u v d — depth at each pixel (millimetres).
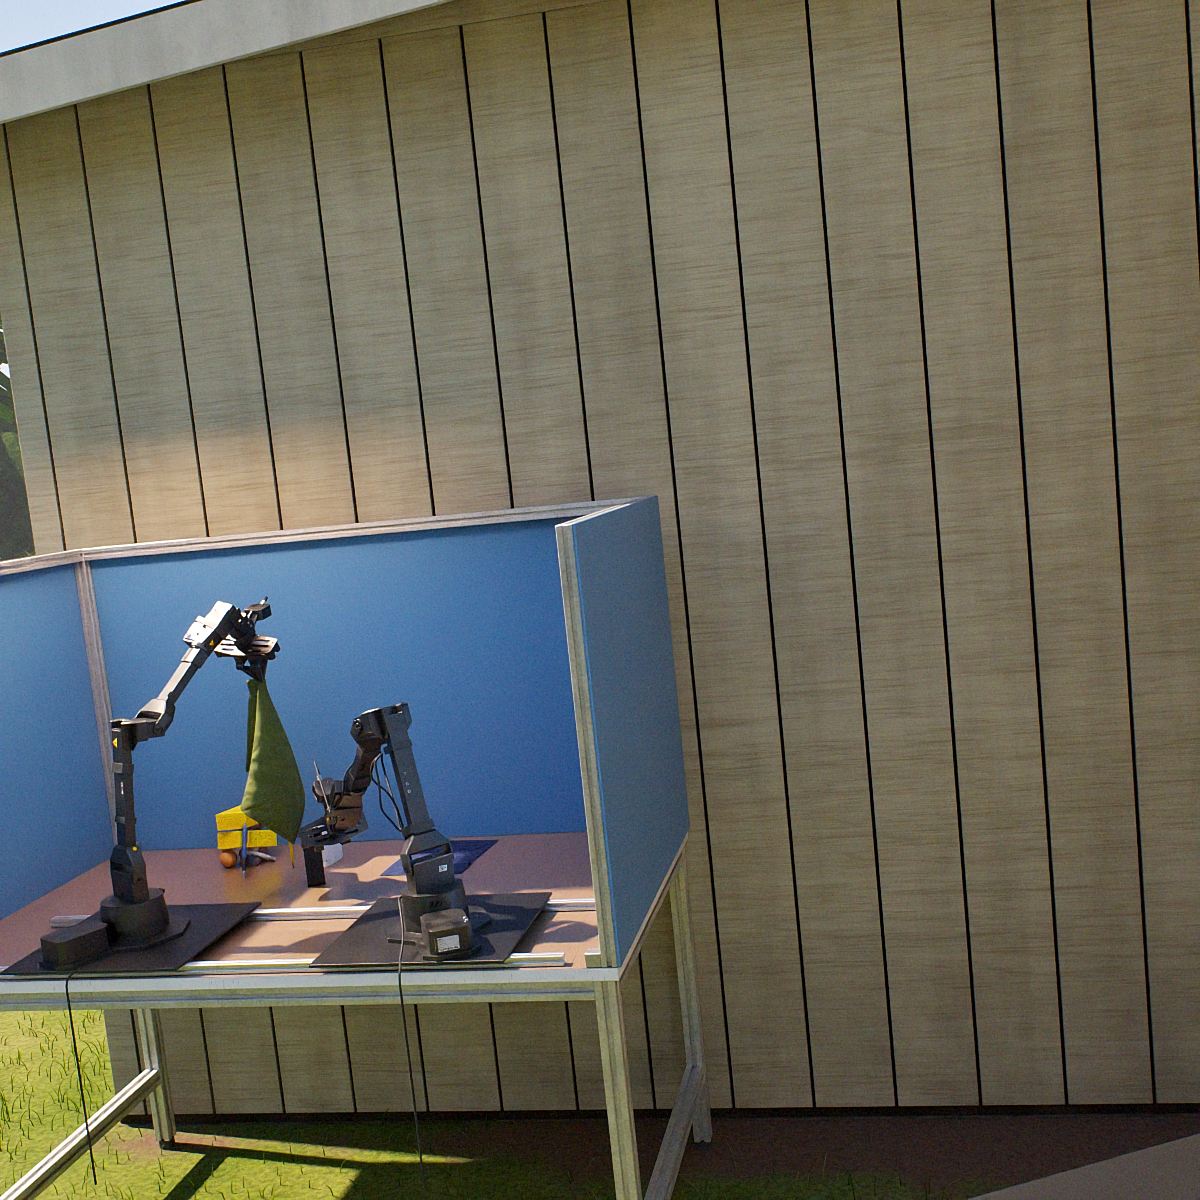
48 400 3698
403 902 2763
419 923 2743
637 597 2987
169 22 3253
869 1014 3517
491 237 3436
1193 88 3118
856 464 3351
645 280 3383
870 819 3454
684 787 3393
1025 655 3338
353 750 3575
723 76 3303
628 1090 2623
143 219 3588
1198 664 3271
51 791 3461
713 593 3451
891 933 3481
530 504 3504
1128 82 3139
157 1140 3777
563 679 3443
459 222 3445
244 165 3523
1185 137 3133
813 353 3336
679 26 3294
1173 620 3268
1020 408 3280
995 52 3191
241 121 3510
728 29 3276
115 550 3600
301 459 3595
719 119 3305
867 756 3447
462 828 3545
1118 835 3353
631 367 3416
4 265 3671
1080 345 3227
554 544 3403
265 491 3624
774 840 3503
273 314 3559
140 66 3279
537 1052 3689
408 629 3504
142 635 3648
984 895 3428
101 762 3682
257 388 3592
